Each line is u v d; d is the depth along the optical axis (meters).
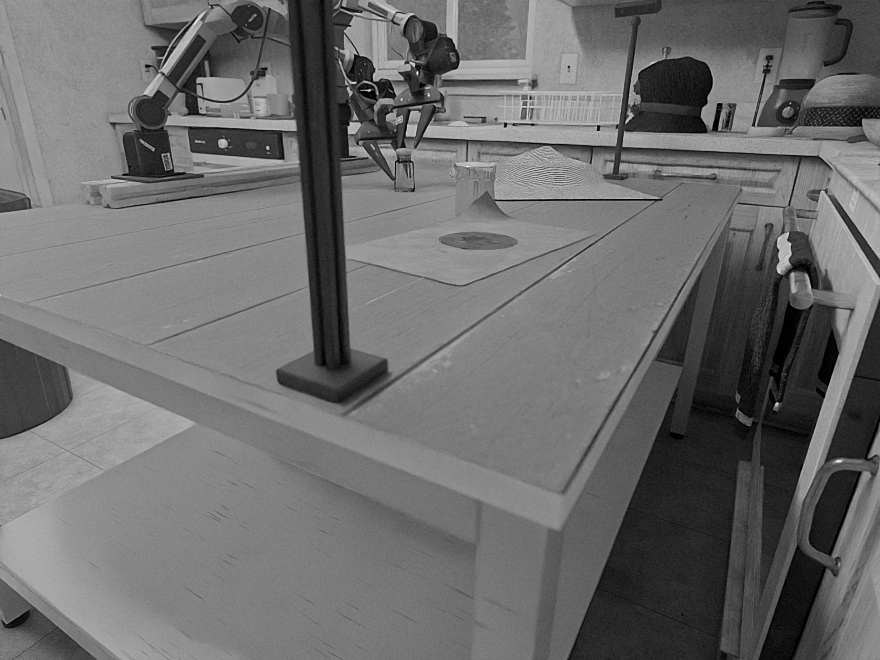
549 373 0.425
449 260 0.726
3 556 0.968
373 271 0.677
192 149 2.693
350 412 0.366
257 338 0.478
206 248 0.769
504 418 0.362
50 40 2.643
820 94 1.541
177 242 0.799
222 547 0.996
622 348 0.471
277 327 0.503
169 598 0.892
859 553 0.522
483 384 0.406
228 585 0.918
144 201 1.082
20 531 1.024
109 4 2.837
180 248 0.766
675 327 1.846
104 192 1.035
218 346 0.461
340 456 0.392
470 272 0.675
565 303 0.578
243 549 0.992
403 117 1.313
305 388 0.387
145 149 1.101
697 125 1.717
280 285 0.618
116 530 1.031
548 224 0.968
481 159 2.000
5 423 1.694
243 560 0.968
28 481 1.520
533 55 2.371
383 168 1.285
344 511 1.089
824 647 0.567
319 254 0.373
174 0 2.847
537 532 0.322
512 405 0.378
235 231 0.873
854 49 1.856
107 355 0.519
